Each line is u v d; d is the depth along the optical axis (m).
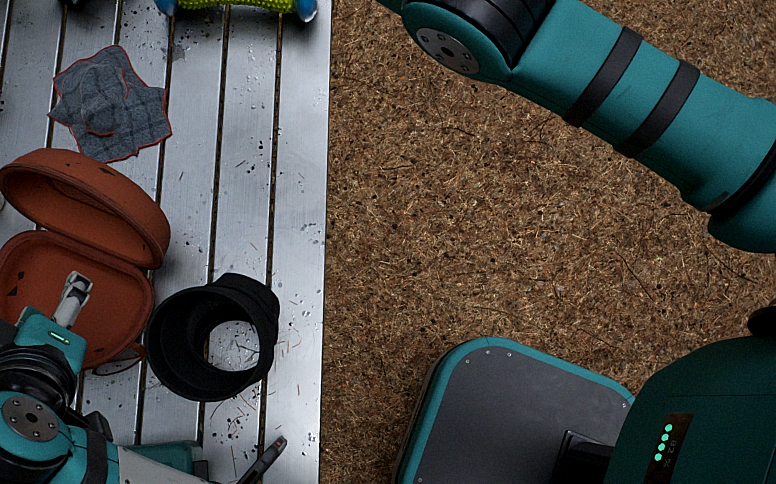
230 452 0.798
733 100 0.444
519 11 0.450
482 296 1.603
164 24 0.916
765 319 0.471
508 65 0.474
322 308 0.840
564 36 0.463
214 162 0.876
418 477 1.254
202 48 0.911
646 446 0.534
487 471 1.261
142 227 0.693
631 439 0.569
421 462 1.260
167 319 0.675
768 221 0.439
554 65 0.461
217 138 0.886
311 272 0.849
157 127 0.878
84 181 0.664
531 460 1.269
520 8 0.449
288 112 0.895
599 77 0.450
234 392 0.629
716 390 0.481
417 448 1.268
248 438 0.802
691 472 0.455
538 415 1.287
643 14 1.787
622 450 0.576
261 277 0.845
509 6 0.445
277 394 0.815
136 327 0.770
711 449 0.444
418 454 1.264
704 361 0.531
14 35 0.904
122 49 0.902
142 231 0.694
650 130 0.452
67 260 0.833
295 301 0.840
